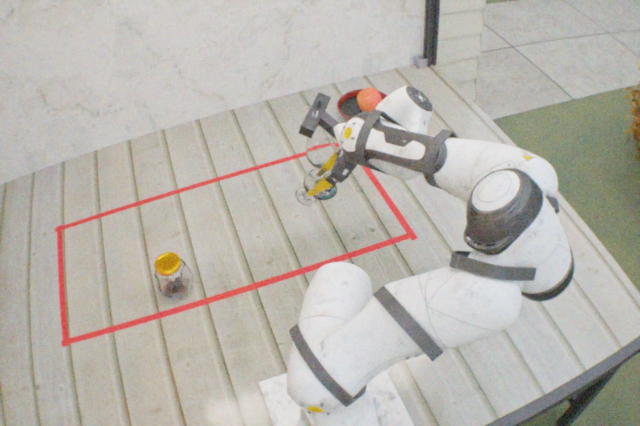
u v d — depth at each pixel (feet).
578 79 10.525
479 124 5.651
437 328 2.209
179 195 5.169
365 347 2.376
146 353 3.961
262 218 4.888
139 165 5.533
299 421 3.451
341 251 4.566
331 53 6.053
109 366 3.880
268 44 5.697
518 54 11.253
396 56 6.387
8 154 5.328
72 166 5.624
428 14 6.001
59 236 4.884
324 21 5.732
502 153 2.549
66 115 5.343
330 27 5.811
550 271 2.224
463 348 3.838
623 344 3.669
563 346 3.747
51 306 4.298
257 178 5.262
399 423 3.422
